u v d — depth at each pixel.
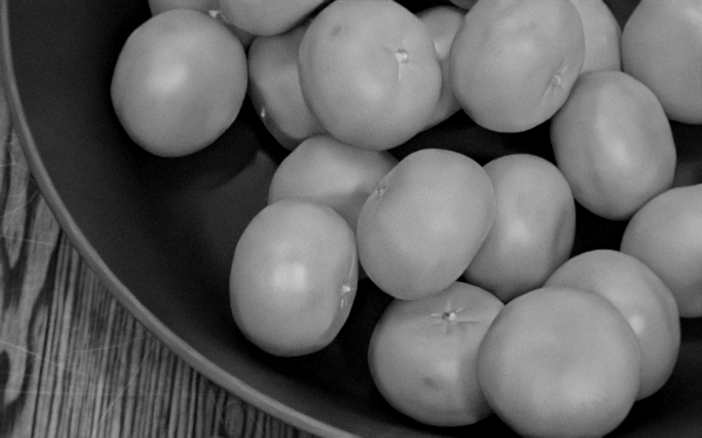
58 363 0.657
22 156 0.695
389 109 0.612
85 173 0.612
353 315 0.658
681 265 0.620
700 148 0.696
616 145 0.632
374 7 0.619
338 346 0.650
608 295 0.604
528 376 0.570
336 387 0.633
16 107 0.589
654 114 0.651
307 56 0.618
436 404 0.605
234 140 0.690
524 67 0.618
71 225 0.571
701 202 0.622
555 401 0.566
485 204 0.595
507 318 0.585
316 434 0.543
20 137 0.586
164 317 0.565
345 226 0.605
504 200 0.624
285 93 0.645
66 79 0.632
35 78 0.609
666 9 0.660
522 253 0.623
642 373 0.607
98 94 0.653
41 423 0.646
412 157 0.605
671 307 0.610
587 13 0.679
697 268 0.620
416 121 0.621
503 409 0.577
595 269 0.610
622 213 0.645
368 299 0.662
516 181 0.627
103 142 0.642
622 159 0.632
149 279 0.595
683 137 0.698
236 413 0.650
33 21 0.621
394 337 0.610
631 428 0.618
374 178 0.631
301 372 0.633
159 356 0.659
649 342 0.603
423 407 0.608
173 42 0.633
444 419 0.610
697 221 0.618
